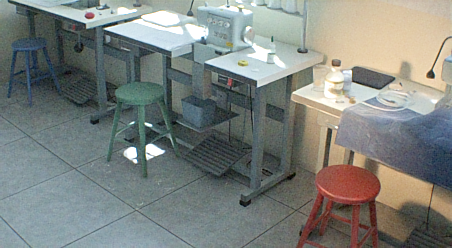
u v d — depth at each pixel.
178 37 3.049
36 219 2.747
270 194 3.034
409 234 2.688
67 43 4.803
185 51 2.937
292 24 3.023
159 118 3.889
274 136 3.385
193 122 3.073
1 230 2.639
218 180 3.158
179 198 2.981
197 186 3.096
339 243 2.635
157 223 2.768
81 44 3.865
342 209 2.904
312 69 3.025
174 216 2.828
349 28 2.771
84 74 4.661
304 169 3.286
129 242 2.617
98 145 3.506
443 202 2.669
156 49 2.940
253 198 2.996
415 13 2.476
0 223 2.692
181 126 3.781
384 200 2.941
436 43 2.446
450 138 1.934
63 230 2.676
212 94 3.347
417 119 2.028
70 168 3.234
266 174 3.165
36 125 3.748
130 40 3.080
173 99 3.968
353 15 2.729
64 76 4.616
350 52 2.814
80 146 3.487
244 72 2.585
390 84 2.501
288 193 3.045
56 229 2.680
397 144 2.064
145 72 4.105
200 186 3.096
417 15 2.472
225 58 2.761
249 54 2.826
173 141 3.338
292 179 3.181
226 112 3.252
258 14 3.172
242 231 2.724
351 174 2.368
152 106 4.074
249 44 2.938
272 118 3.063
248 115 3.487
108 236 2.653
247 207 2.917
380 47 2.677
